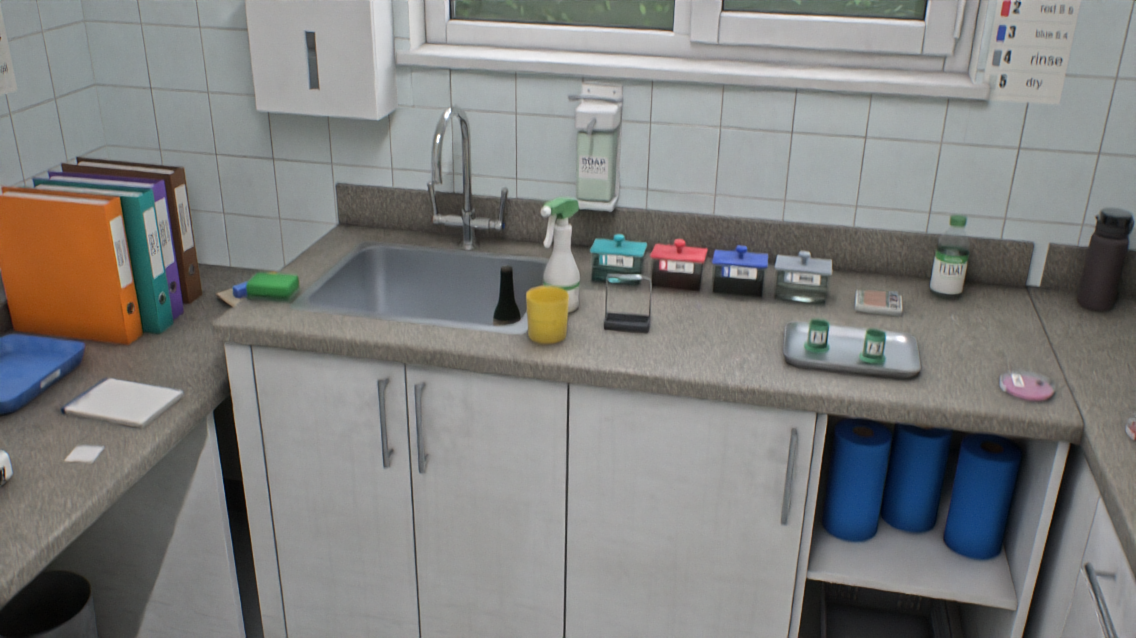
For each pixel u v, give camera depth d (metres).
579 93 2.319
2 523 1.703
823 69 2.236
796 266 2.149
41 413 2.021
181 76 2.519
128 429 1.972
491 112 2.383
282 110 2.358
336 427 2.113
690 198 2.360
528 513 2.094
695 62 2.286
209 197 2.638
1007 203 2.211
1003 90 2.119
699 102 2.268
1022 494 2.017
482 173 2.447
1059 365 1.934
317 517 2.221
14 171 2.343
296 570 2.296
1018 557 1.995
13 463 1.863
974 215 2.236
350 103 2.314
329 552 2.253
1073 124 2.118
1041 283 2.251
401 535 2.190
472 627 2.249
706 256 2.388
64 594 2.380
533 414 1.996
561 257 2.072
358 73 2.282
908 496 2.123
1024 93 2.112
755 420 1.896
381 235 2.496
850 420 2.117
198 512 2.267
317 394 2.090
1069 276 2.227
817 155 2.258
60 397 2.079
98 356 2.240
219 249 2.694
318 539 2.245
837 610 2.496
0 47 2.259
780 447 1.907
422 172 2.480
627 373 1.888
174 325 2.383
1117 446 1.674
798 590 2.049
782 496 1.948
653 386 1.886
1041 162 2.162
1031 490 1.953
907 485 2.115
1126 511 1.514
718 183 2.332
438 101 2.400
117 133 2.622
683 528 2.026
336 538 2.233
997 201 2.213
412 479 2.124
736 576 2.044
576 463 2.020
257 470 2.205
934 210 2.250
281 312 2.095
